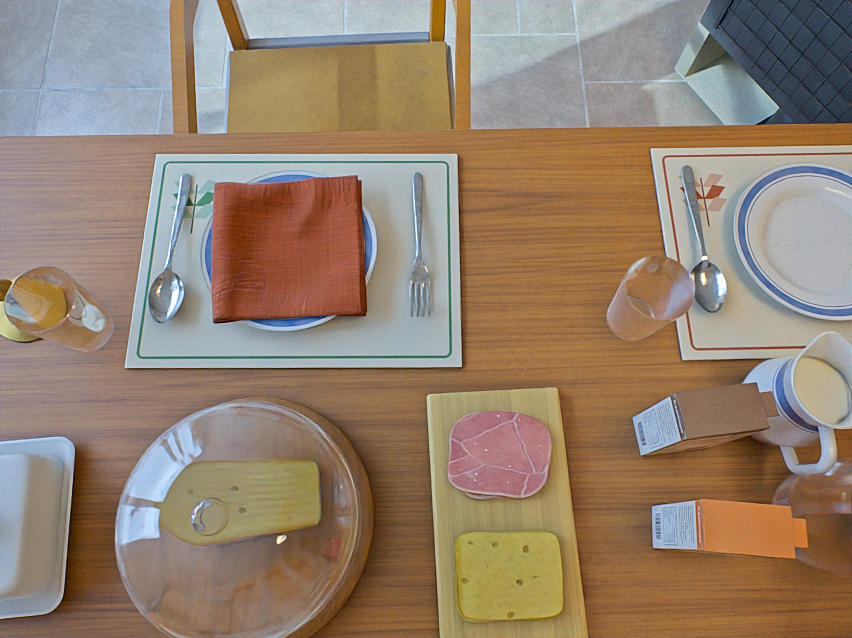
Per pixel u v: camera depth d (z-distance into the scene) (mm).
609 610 677
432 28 1268
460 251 805
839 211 813
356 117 1216
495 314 779
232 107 1222
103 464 721
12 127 1745
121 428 734
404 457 725
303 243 790
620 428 737
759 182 810
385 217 814
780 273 785
